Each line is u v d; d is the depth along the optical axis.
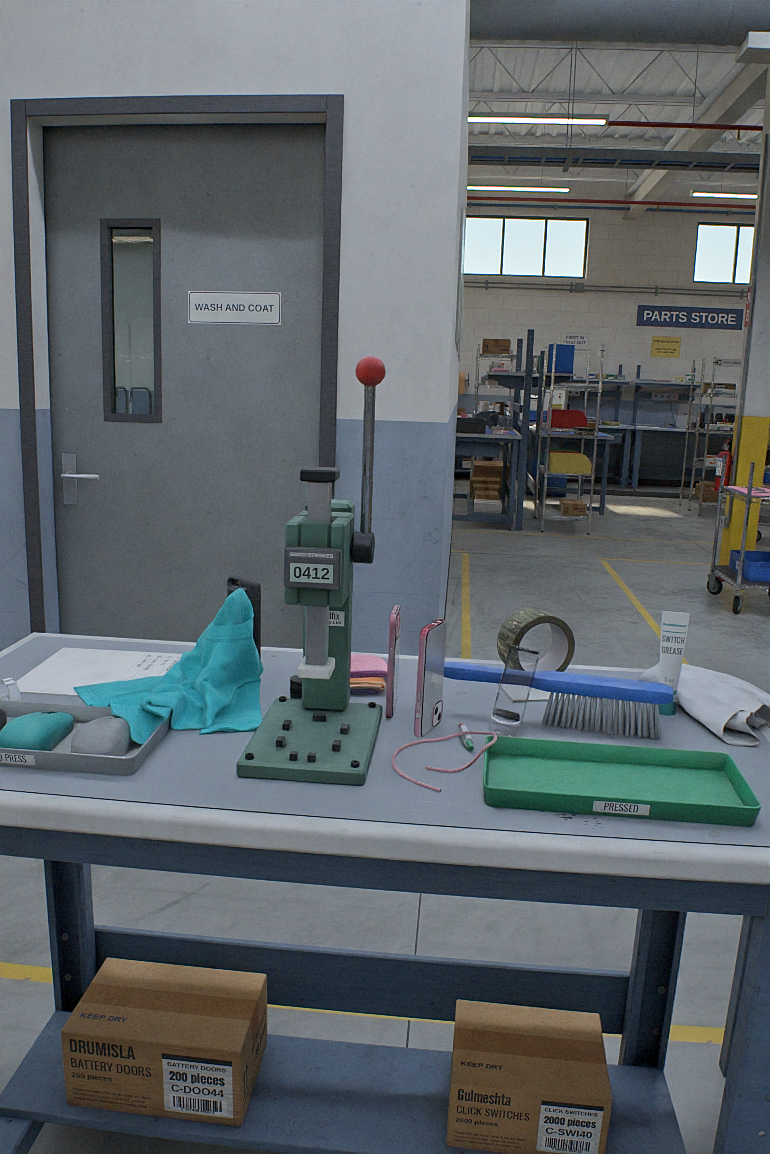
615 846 0.892
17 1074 1.479
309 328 2.761
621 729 1.176
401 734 1.161
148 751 1.061
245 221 2.711
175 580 2.977
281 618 2.969
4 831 0.991
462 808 0.961
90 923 1.625
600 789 1.008
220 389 2.828
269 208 2.696
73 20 2.523
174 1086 1.388
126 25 2.514
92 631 3.044
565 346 9.086
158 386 2.843
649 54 8.319
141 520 2.944
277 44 2.488
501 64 8.129
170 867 0.980
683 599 5.813
